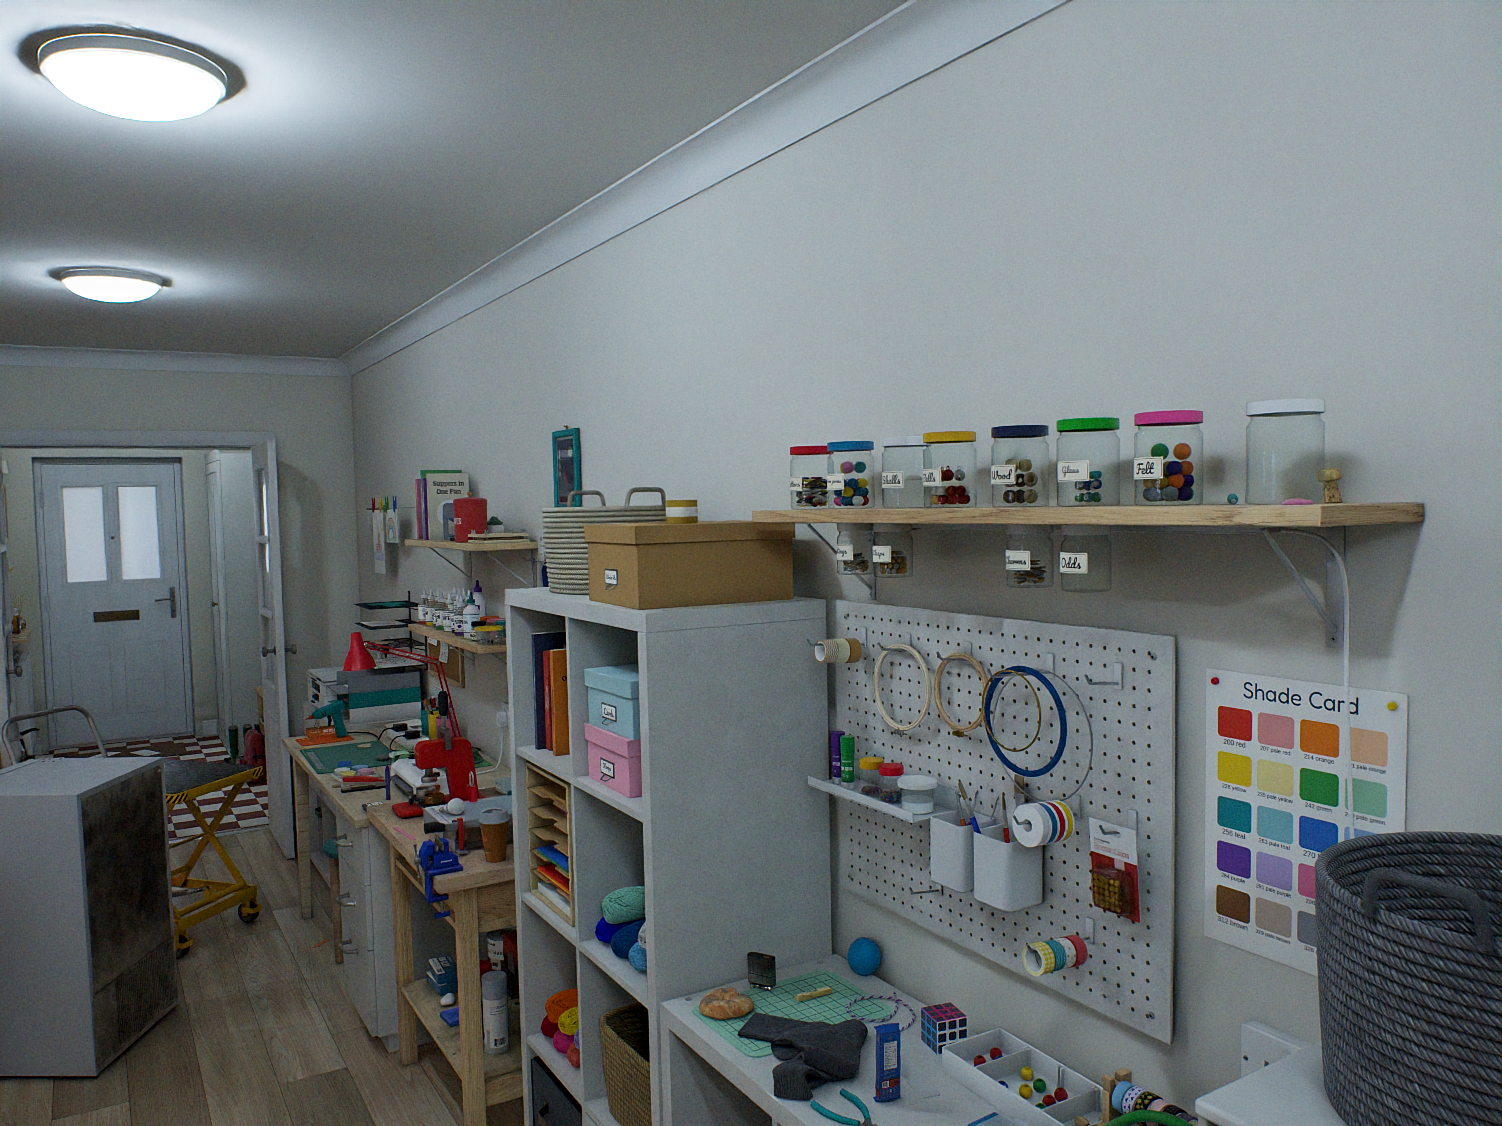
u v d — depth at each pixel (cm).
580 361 317.9
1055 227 162.9
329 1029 349.0
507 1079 273.2
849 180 205.2
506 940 314.0
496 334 379.6
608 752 219.0
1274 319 133.7
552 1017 254.7
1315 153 128.1
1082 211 158.4
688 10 177.8
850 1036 177.4
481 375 395.6
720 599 209.2
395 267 362.1
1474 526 115.3
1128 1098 141.7
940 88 182.7
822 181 212.5
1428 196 117.5
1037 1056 169.0
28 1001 316.5
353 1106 303.1
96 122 220.3
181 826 580.6
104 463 791.9
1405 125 119.1
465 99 214.4
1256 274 135.5
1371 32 121.7
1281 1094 99.3
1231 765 141.5
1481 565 114.8
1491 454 113.5
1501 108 110.8
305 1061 328.6
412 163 253.4
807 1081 167.3
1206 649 144.3
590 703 225.7
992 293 174.8
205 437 547.2
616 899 223.8
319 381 575.8
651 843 197.1
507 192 279.0
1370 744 125.7
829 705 218.9
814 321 217.1
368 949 328.4
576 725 228.5
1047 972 153.4
